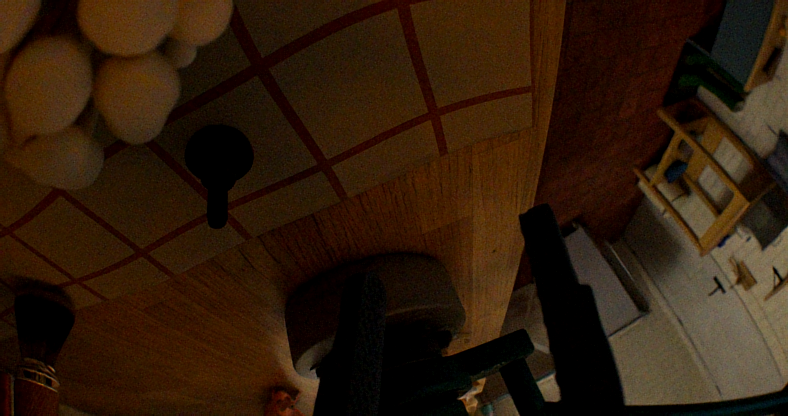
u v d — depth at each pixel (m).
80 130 0.055
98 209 0.142
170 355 0.278
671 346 2.623
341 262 0.247
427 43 0.141
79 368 0.250
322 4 0.116
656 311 2.845
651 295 2.948
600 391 0.065
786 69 1.069
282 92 0.137
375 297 0.138
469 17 0.137
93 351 0.235
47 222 0.132
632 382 2.543
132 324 0.223
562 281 0.089
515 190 0.250
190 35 0.062
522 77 0.170
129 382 0.301
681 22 1.334
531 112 0.192
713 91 1.528
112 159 0.127
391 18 0.128
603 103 1.628
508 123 0.193
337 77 0.141
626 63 1.453
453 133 0.186
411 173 0.201
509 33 0.148
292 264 0.230
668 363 2.543
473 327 0.481
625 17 1.241
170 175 0.146
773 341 1.526
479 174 0.222
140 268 0.182
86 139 0.056
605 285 2.200
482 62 0.156
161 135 0.130
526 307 3.155
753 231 1.454
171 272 0.194
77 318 0.196
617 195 2.507
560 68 1.367
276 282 0.240
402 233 0.244
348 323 0.123
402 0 0.124
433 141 0.185
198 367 0.314
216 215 0.119
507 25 0.144
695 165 2.003
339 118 0.156
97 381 0.280
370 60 0.140
